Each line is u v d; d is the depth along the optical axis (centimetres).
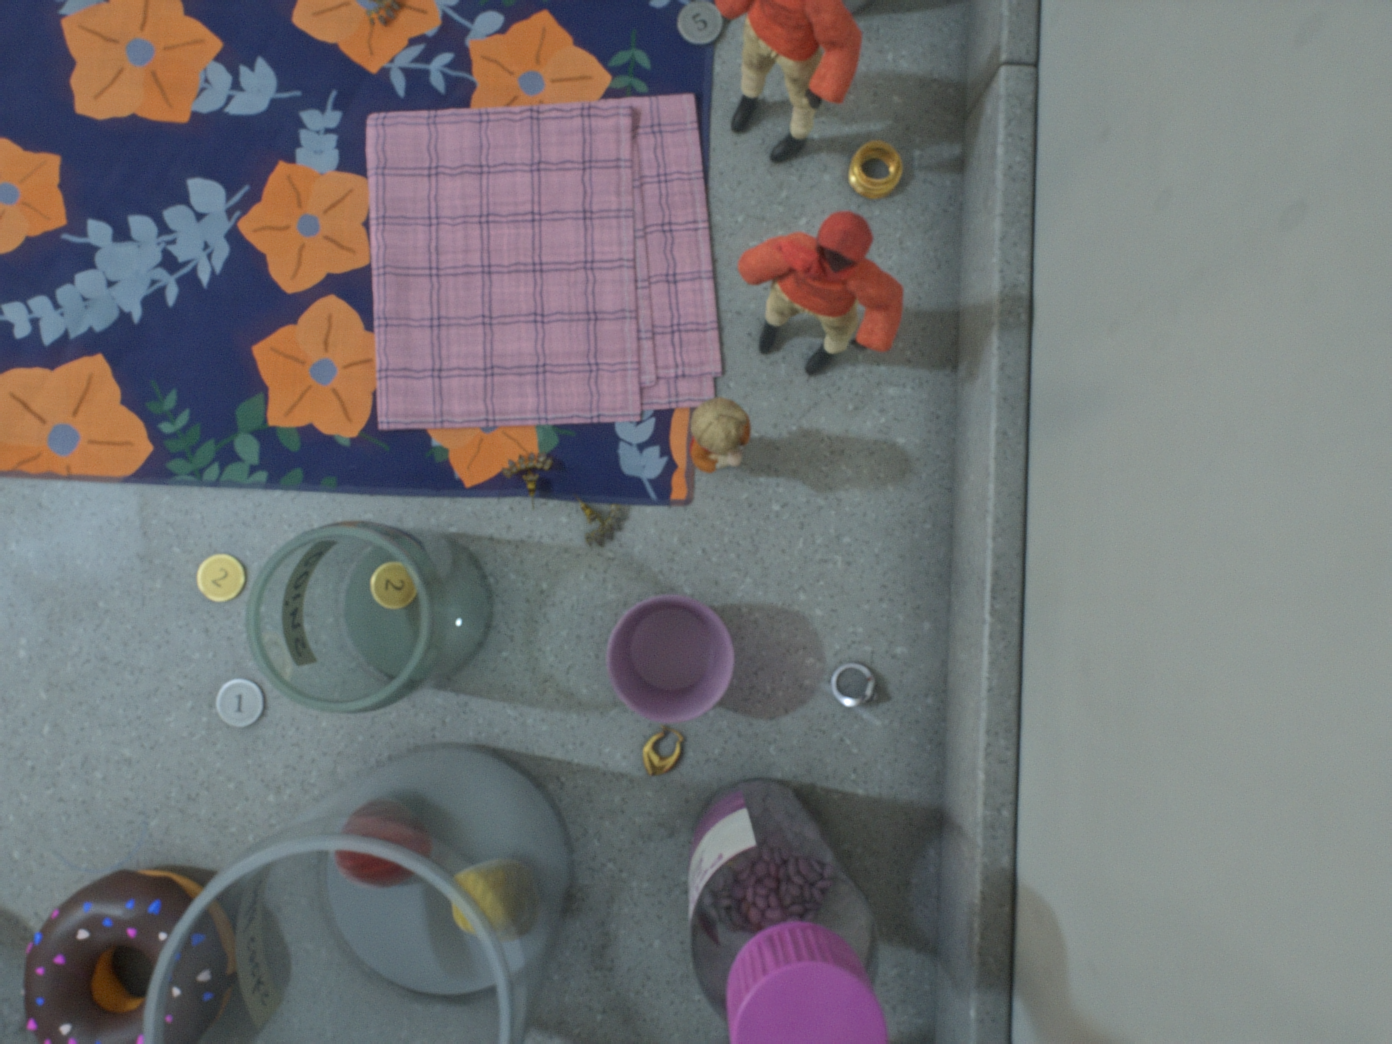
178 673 49.4
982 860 43.0
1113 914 33.8
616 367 49.9
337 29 51.5
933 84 51.5
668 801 49.1
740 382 50.5
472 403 49.8
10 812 48.9
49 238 50.6
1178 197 31.8
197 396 50.1
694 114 50.9
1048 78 44.5
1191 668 29.5
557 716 49.3
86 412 50.0
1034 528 43.4
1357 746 22.2
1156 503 32.2
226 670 49.4
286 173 50.9
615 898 48.8
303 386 50.2
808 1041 28.6
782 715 49.4
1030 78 45.3
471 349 50.0
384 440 50.0
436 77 51.3
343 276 50.5
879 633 49.7
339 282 50.5
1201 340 29.9
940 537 50.0
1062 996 37.8
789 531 50.0
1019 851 43.2
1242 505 27.2
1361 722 22.1
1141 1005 31.6
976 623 44.9
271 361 50.2
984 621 43.8
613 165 50.6
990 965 42.7
